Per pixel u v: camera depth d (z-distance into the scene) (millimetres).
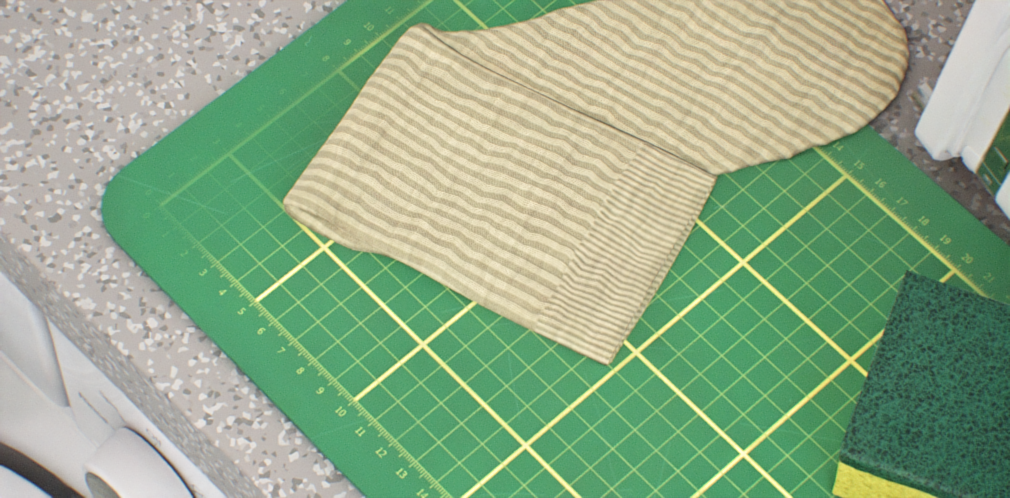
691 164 1004
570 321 976
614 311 978
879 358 938
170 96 1029
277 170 1010
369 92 1011
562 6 1044
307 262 992
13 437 1288
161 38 1041
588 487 950
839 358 974
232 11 1047
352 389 968
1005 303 947
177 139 1017
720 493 949
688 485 951
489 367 972
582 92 1022
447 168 1002
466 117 1012
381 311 983
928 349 938
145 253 994
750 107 1018
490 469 953
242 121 1020
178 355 978
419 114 1010
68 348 1091
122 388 1010
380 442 958
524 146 1006
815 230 998
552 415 963
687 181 1001
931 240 996
